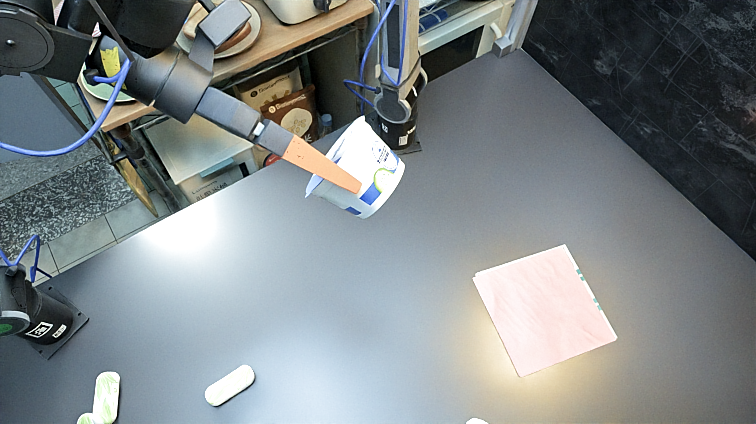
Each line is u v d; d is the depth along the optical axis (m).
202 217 0.829
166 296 0.764
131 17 0.351
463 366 0.721
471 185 0.866
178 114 0.413
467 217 0.836
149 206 1.164
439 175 0.874
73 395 0.695
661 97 0.802
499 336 0.742
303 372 0.714
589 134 0.921
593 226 0.831
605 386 0.711
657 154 0.865
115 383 0.692
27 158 1.882
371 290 0.773
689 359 0.730
